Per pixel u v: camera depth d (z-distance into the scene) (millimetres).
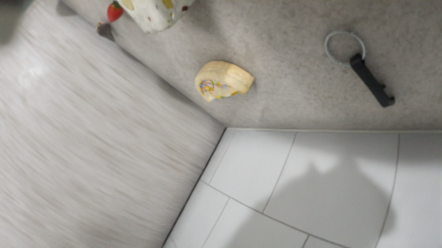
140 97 308
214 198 300
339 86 136
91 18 217
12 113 156
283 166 233
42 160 196
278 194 212
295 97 187
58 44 207
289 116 229
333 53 111
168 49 220
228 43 163
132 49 266
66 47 218
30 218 160
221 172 331
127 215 284
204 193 330
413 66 69
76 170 236
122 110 290
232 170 311
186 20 156
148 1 83
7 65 139
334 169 172
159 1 87
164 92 334
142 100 311
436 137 83
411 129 110
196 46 190
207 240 247
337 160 175
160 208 323
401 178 103
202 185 351
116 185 278
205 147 383
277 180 227
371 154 143
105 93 271
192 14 145
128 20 190
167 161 336
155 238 311
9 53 138
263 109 249
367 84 102
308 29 106
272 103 223
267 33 130
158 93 328
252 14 119
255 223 209
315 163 197
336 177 165
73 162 233
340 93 142
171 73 285
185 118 359
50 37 194
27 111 178
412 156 101
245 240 201
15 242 117
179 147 351
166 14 95
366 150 150
